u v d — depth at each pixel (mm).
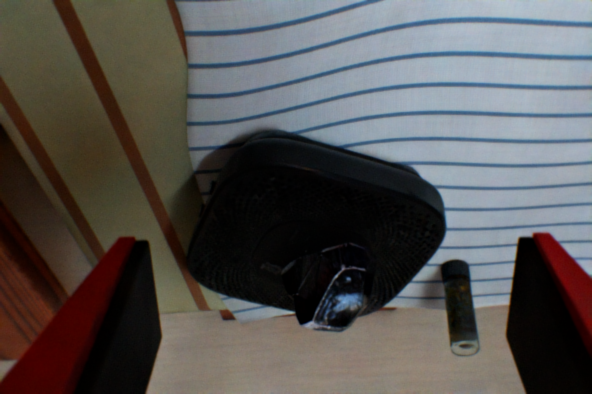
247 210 386
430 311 598
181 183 440
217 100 387
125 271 104
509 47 360
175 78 380
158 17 353
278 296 448
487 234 468
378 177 378
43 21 357
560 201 443
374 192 375
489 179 430
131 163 428
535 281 101
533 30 353
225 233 402
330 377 575
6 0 349
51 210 730
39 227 718
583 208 447
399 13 347
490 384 553
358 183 371
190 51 365
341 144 411
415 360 574
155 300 115
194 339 615
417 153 415
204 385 587
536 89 379
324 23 352
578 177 427
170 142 414
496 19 349
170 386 591
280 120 398
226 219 393
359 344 589
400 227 393
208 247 414
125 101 392
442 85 378
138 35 361
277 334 606
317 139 408
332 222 391
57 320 92
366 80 377
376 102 387
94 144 417
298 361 588
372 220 389
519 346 110
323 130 403
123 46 366
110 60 373
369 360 579
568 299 94
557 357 92
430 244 406
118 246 108
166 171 432
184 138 412
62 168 432
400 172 388
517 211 450
